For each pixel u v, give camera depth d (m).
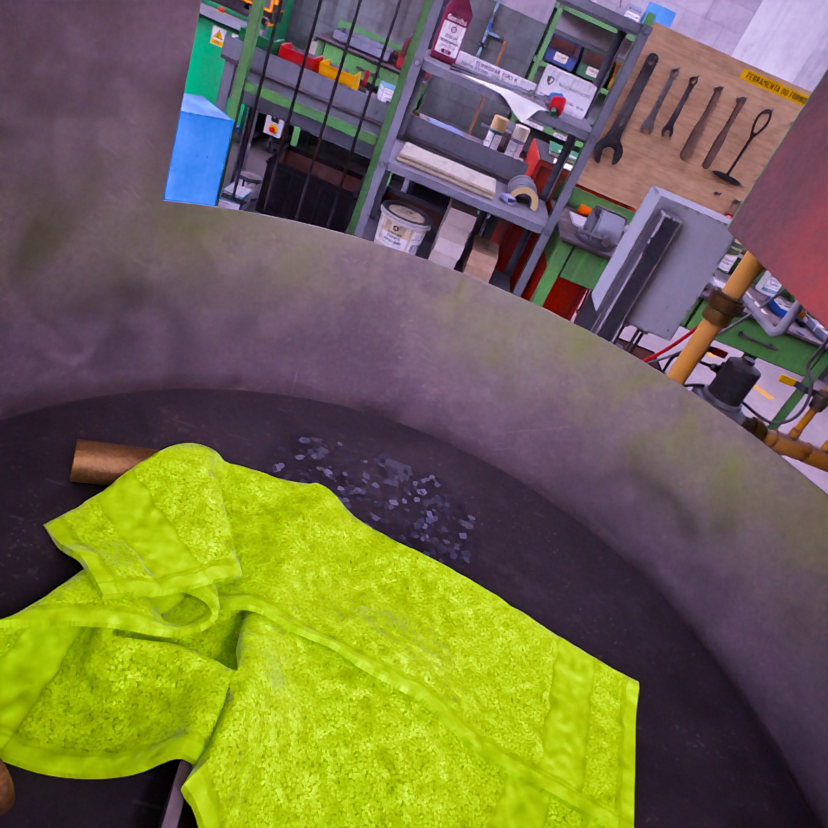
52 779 0.347
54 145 0.458
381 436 0.691
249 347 0.664
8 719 0.358
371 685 0.433
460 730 0.435
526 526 0.659
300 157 3.632
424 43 2.413
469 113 5.525
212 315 0.626
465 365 0.703
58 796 0.343
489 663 0.497
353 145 2.935
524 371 0.691
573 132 2.516
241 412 0.639
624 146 2.910
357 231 2.756
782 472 0.578
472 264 2.951
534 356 0.682
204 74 4.877
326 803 0.374
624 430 0.668
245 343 0.659
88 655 0.379
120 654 0.373
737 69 2.738
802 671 0.554
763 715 0.578
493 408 0.717
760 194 0.942
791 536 0.572
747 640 0.599
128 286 0.563
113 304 0.564
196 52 4.813
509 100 2.471
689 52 2.723
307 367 0.697
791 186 0.870
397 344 0.696
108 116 0.473
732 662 0.609
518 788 0.431
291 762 0.374
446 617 0.517
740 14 5.053
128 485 0.475
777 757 0.539
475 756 0.435
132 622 0.385
